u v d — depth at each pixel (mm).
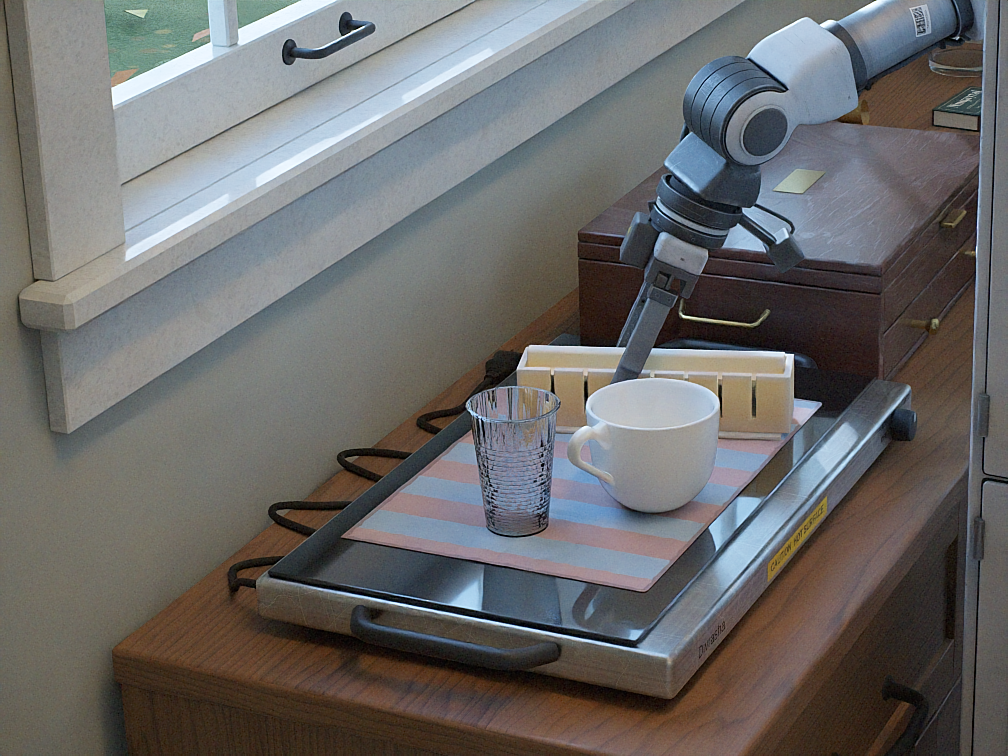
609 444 1923
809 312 2282
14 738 1839
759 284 2293
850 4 3291
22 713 1844
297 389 2140
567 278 2606
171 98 2018
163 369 1919
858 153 2537
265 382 2091
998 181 1833
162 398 1955
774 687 1813
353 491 2144
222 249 1971
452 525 1958
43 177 1751
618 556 1899
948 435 2208
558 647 1798
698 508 1970
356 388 2232
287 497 2149
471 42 2339
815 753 1946
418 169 2244
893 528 2043
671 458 1915
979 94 3087
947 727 2264
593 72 2552
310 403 2163
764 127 2001
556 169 2546
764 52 2036
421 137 2241
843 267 2253
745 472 2028
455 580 1873
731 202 2035
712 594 1847
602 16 2484
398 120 2139
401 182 2219
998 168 1829
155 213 1912
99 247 1821
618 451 1921
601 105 2624
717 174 2020
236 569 2006
